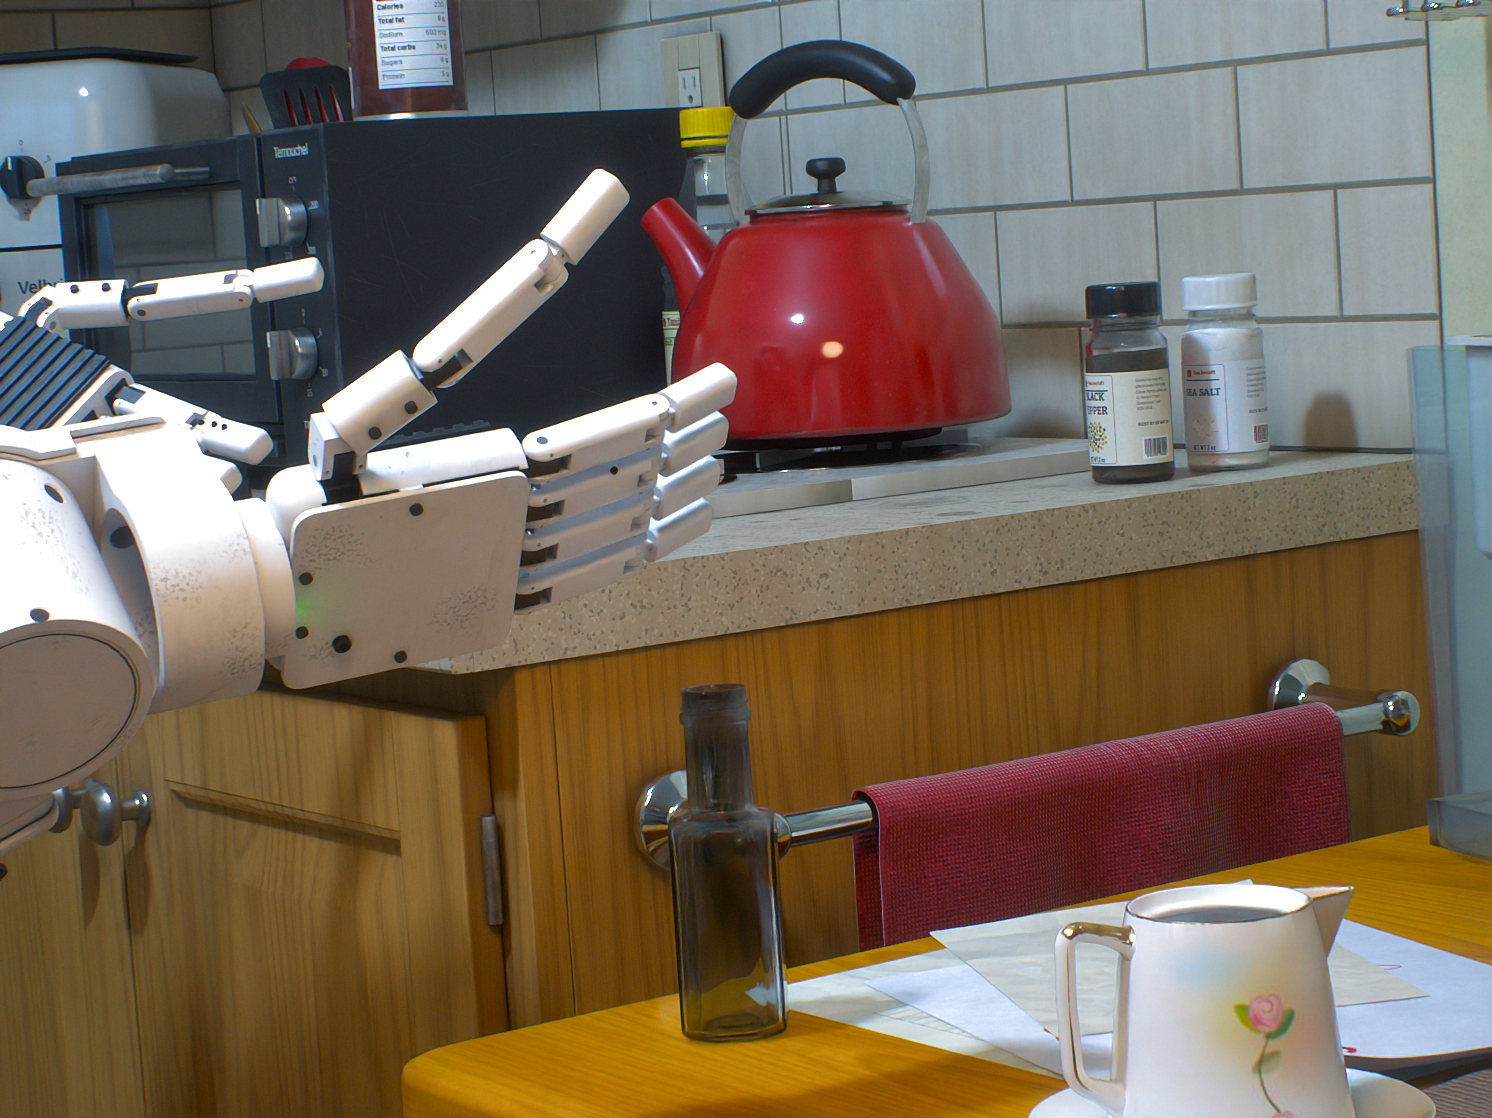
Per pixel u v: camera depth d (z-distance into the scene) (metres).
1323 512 1.806
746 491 1.779
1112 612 1.727
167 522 1.060
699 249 2.008
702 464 1.180
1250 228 1.971
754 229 1.928
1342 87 1.899
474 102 2.669
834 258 1.896
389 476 1.087
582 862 1.546
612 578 1.174
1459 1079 1.161
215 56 3.025
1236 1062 1.049
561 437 1.117
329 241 2.067
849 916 1.636
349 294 2.073
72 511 1.075
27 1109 2.001
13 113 2.466
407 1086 1.289
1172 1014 1.056
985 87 2.155
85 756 1.064
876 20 2.238
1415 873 1.531
